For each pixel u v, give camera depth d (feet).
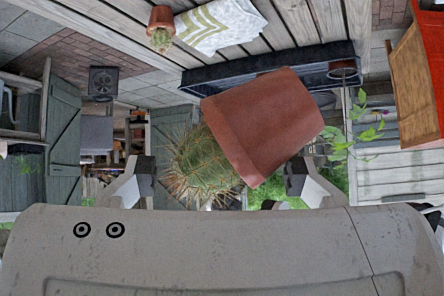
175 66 2.980
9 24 5.743
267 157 0.521
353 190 12.137
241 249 0.386
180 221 0.416
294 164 0.561
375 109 10.807
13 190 8.453
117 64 9.394
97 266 0.351
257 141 0.507
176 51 2.616
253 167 0.518
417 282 0.331
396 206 0.445
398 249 0.380
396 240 0.392
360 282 0.353
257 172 0.528
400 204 0.448
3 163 8.214
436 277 0.321
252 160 0.516
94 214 0.414
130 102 14.221
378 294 0.336
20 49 7.138
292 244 0.393
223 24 1.950
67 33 6.842
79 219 0.404
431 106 5.533
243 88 0.539
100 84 9.656
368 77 11.684
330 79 3.251
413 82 6.452
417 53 5.926
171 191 15.139
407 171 11.245
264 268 0.365
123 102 14.096
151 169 0.536
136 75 10.654
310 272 0.360
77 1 1.636
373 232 0.405
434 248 0.361
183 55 2.718
